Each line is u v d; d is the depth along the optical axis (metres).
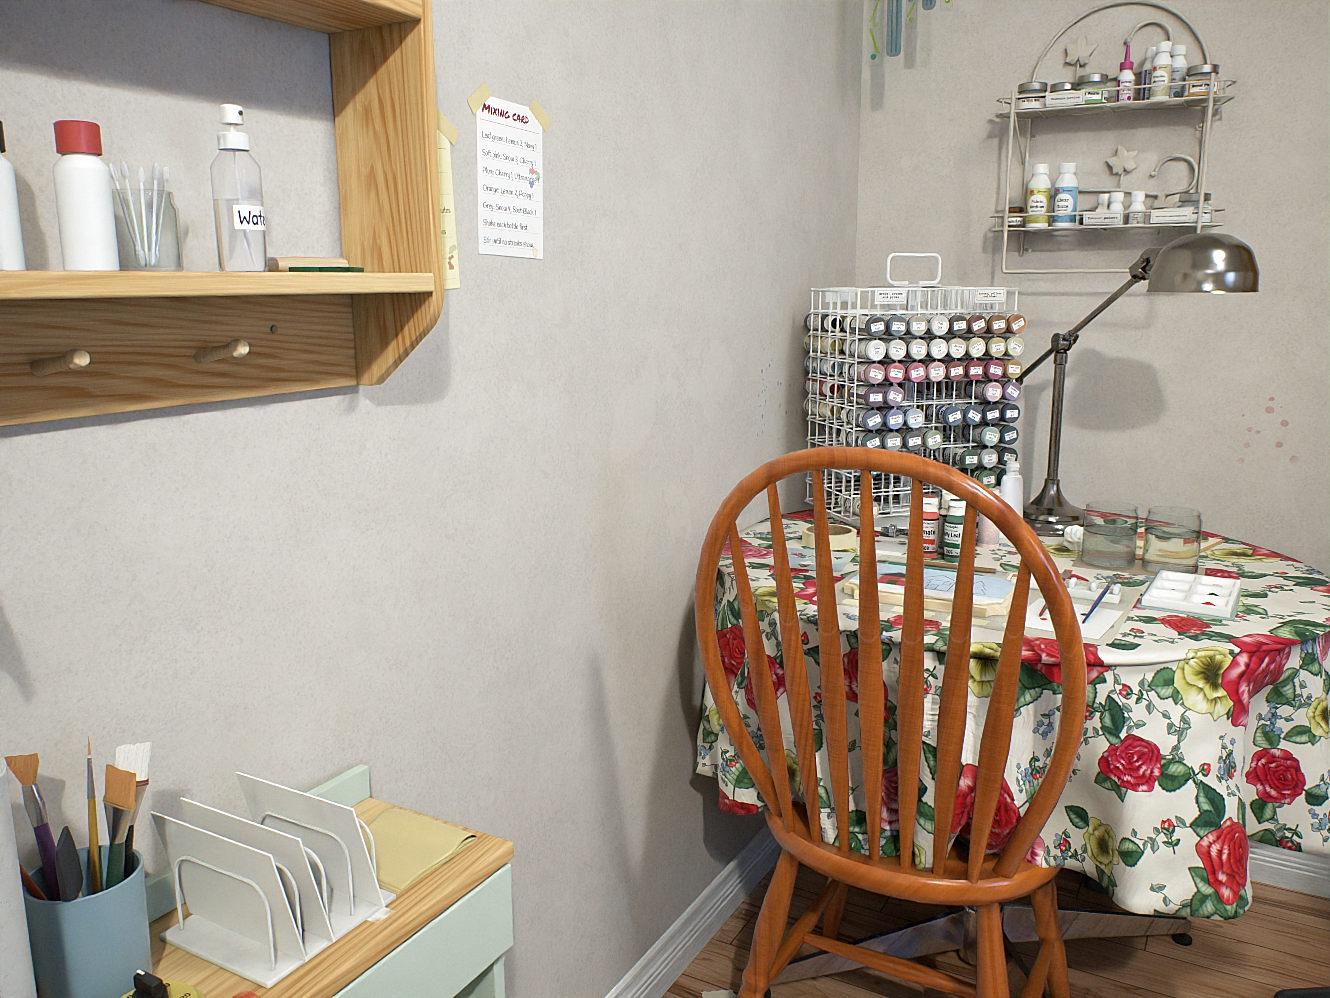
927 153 2.236
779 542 1.310
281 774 1.051
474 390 1.253
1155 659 1.285
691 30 1.621
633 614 1.633
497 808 1.371
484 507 1.290
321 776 1.098
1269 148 1.939
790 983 1.845
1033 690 1.319
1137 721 1.296
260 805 0.944
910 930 1.842
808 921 1.696
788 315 2.051
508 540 1.338
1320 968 1.880
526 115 1.289
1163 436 2.108
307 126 1.004
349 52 1.006
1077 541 1.788
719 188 1.750
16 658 0.811
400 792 1.206
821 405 2.026
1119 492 2.166
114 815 0.765
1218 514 2.084
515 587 1.361
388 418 1.134
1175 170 2.018
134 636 0.896
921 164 2.245
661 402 1.648
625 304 1.529
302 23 0.968
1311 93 1.894
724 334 1.817
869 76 2.267
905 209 2.278
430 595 1.219
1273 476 2.026
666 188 1.600
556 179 1.356
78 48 0.809
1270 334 1.988
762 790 1.493
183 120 0.891
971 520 1.175
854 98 2.251
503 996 1.075
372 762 1.162
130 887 0.781
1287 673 1.380
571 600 1.478
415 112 0.980
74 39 0.806
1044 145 2.122
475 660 1.303
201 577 0.948
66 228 0.728
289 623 1.042
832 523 2.013
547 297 1.363
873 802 1.364
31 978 0.672
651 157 1.554
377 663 1.154
